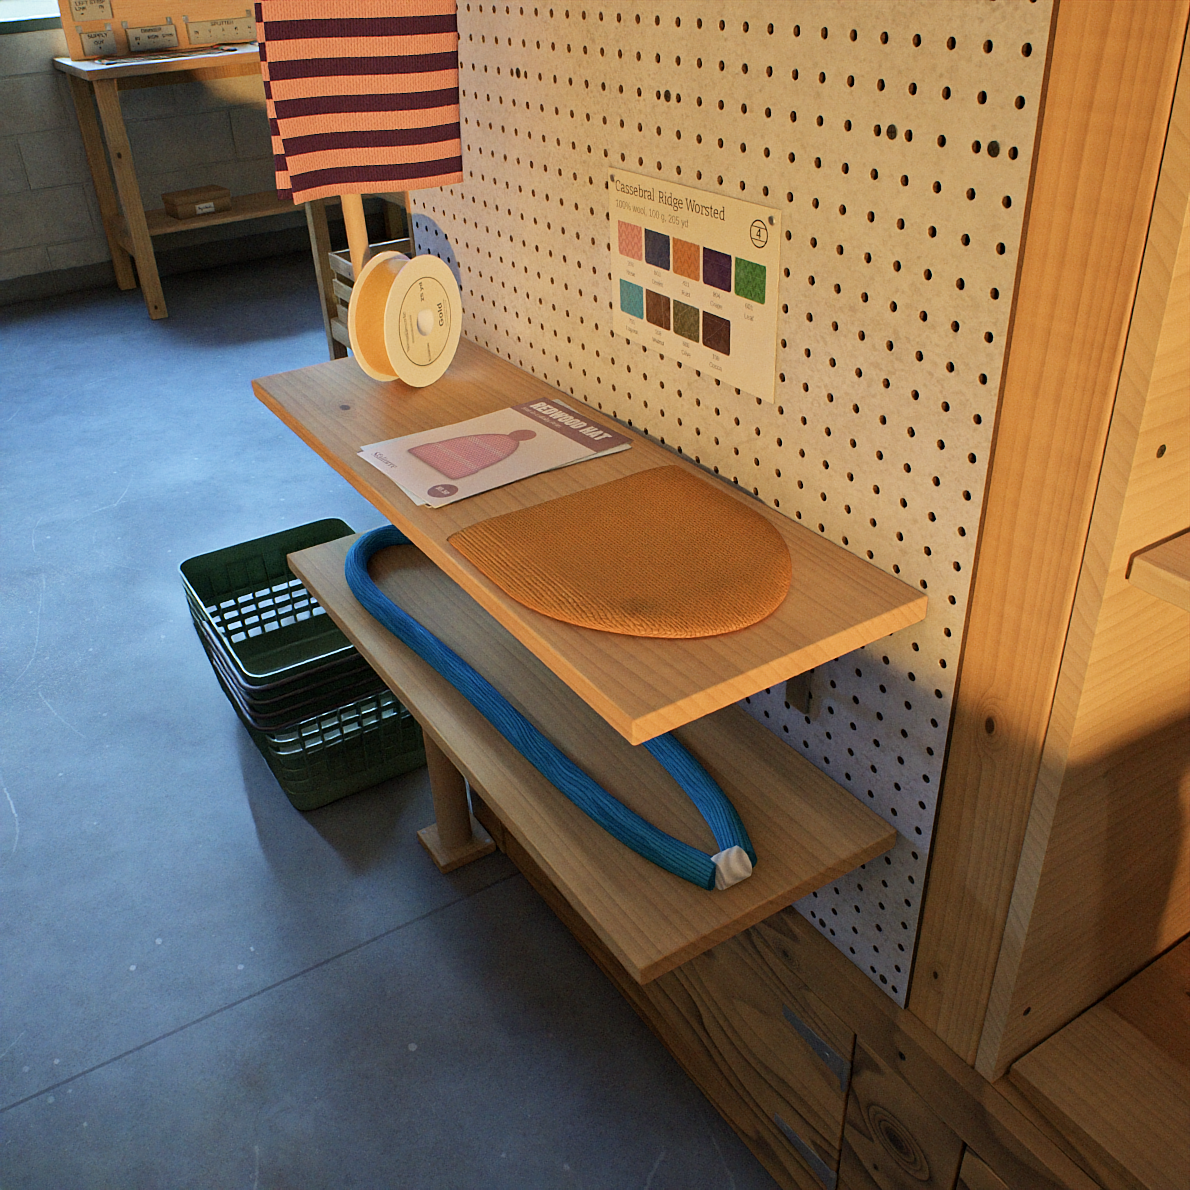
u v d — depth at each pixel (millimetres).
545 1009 1456
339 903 1630
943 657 769
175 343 3900
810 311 775
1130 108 542
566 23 914
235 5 4189
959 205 640
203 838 1759
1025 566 690
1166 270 553
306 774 1759
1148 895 887
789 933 1037
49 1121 1341
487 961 1528
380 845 1730
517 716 977
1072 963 861
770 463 866
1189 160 526
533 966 1517
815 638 724
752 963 1118
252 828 1774
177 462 3016
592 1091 1351
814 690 909
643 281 934
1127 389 592
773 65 731
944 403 702
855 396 763
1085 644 669
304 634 2091
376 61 962
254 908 1628
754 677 700
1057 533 661
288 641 2078
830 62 689
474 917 1597
